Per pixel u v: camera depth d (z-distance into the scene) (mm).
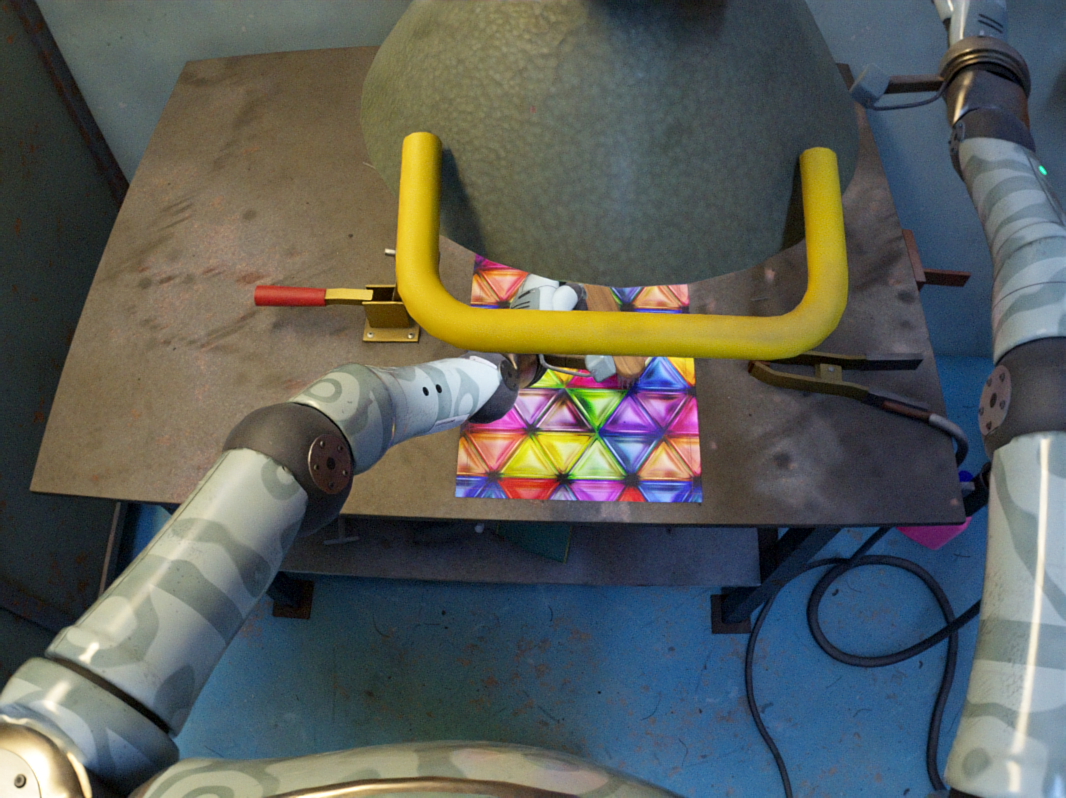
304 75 1056
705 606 1554
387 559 1286
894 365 817
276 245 911
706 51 309
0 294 1010
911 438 789
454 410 533
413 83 361
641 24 300
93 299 882
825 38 1053
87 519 1283
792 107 339
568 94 318
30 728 251
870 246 905
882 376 823
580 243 347
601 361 598
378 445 449
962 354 1811
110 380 829
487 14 320
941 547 1596
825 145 363
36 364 1120
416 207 329
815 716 1444
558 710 1464
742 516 753
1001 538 278
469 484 770
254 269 895
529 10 308
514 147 335
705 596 1564
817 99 353
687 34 304
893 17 1001
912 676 1470
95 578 1302
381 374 473
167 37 1066
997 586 271
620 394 814
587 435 793
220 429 800
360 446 432
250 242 914
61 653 278
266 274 891
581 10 301
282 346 846
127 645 289
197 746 1417
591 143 326
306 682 1486
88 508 1288
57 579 1173
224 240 917
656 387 817
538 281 703
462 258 896
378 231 917
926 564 1580
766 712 1452
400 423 474
